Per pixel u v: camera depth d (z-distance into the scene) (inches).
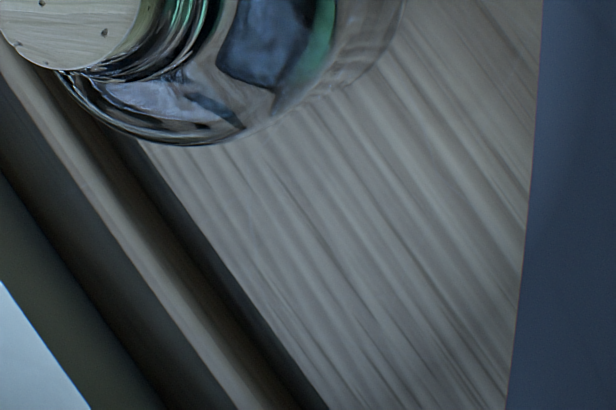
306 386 8.33
